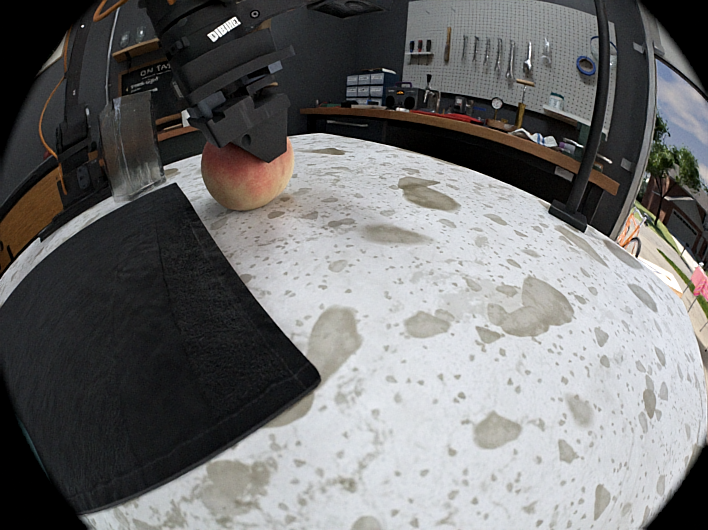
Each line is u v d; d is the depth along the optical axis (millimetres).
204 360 71
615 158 633
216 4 52
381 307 107
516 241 170
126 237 135
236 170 136
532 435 57
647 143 385
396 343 92
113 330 68
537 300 115
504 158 1151
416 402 72
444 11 827
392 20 1108
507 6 557
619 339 87
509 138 638
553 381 74
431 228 173
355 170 289
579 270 145
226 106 86
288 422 63
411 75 1280
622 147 571
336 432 62
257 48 86
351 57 1500
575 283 131
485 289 121
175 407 54
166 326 79
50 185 217
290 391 68
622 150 578
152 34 440
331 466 53
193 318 86
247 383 68
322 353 86
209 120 77
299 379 72
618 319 100
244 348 79
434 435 62
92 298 78
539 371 79
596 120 152
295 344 88
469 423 65
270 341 83
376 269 129
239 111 86
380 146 470
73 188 176
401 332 96
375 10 114
